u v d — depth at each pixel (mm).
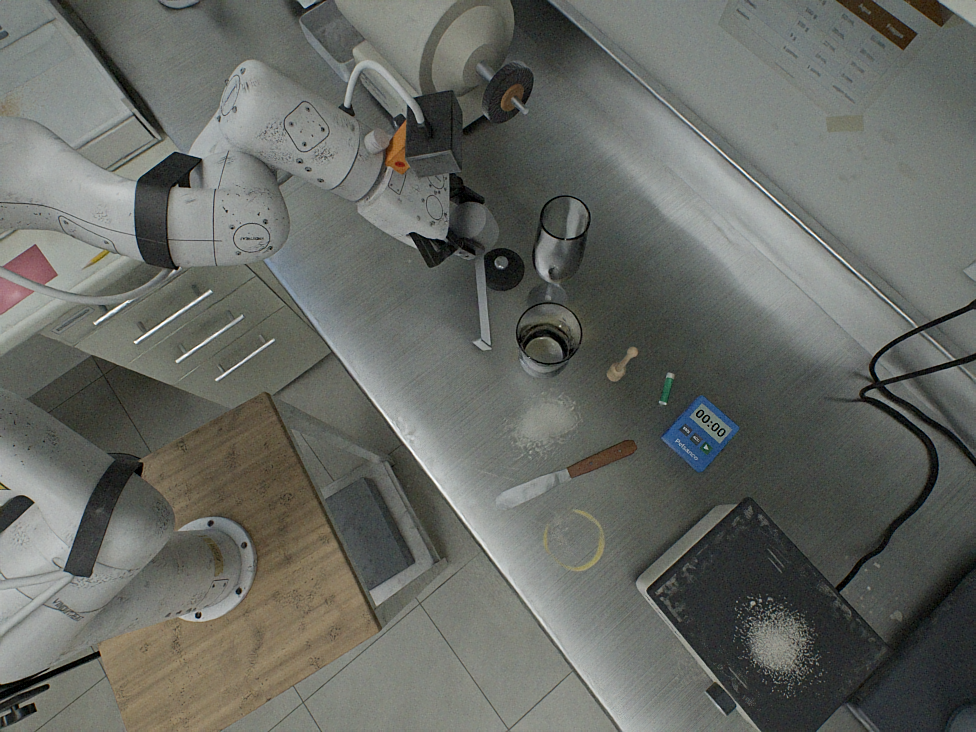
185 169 427
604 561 637
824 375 694
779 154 659
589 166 792
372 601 676
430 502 1536
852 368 695
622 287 736
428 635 1438
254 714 1396
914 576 623
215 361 1256
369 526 1279
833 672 510
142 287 416
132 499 406
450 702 1392
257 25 886
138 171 870
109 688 1422
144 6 904
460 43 627
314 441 1595
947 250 565
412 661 1421
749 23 582
